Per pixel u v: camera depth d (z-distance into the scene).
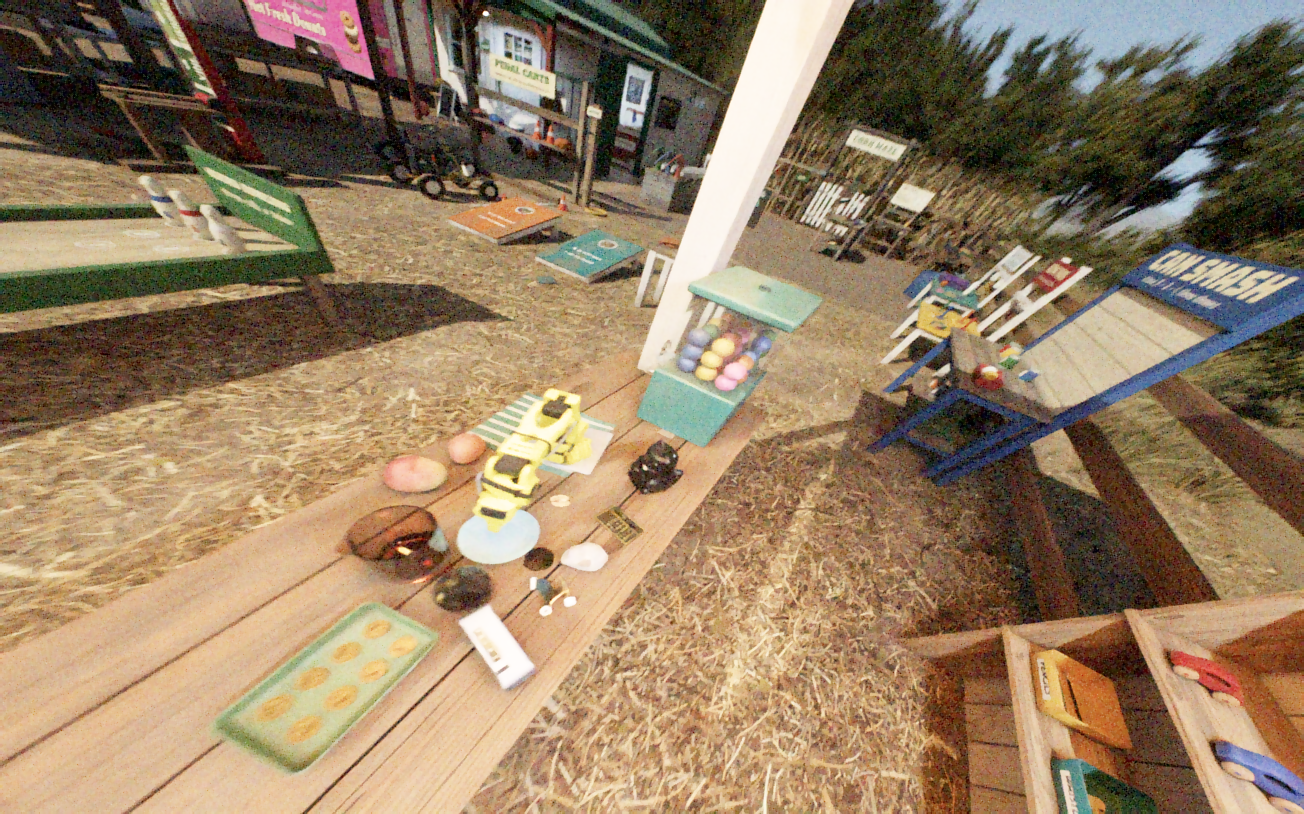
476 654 0.496
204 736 0.386
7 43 3.391
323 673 0.441
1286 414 6.111
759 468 2.130
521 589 0.571
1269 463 1.210
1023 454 2.221
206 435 1.455
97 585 1.051
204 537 1.201
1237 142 17.489
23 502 1.150
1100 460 1.749
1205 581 1.143
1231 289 1.532
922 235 8.791
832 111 14.546
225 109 2.999
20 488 1.174
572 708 1.113
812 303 0.707
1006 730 1.219
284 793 0.372
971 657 1.342
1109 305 2.227
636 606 1.382
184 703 0.400
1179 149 18.532
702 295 0.636
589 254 3.606
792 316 0.624
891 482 2.347
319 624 0.478
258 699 0.412
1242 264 1.575
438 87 7.509
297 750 0.393
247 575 0.497
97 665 0.404
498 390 2.066
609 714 1.124
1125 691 1.046
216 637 0.445
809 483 2.142
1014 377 2.246
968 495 2.453
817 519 1.946
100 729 0.373
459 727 0.440
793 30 0.527
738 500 1.905
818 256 7.060
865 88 12.700
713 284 0.644
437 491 0.656
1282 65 15.009
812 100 15.029
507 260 3.381
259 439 1.498
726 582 1.547
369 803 0.381
